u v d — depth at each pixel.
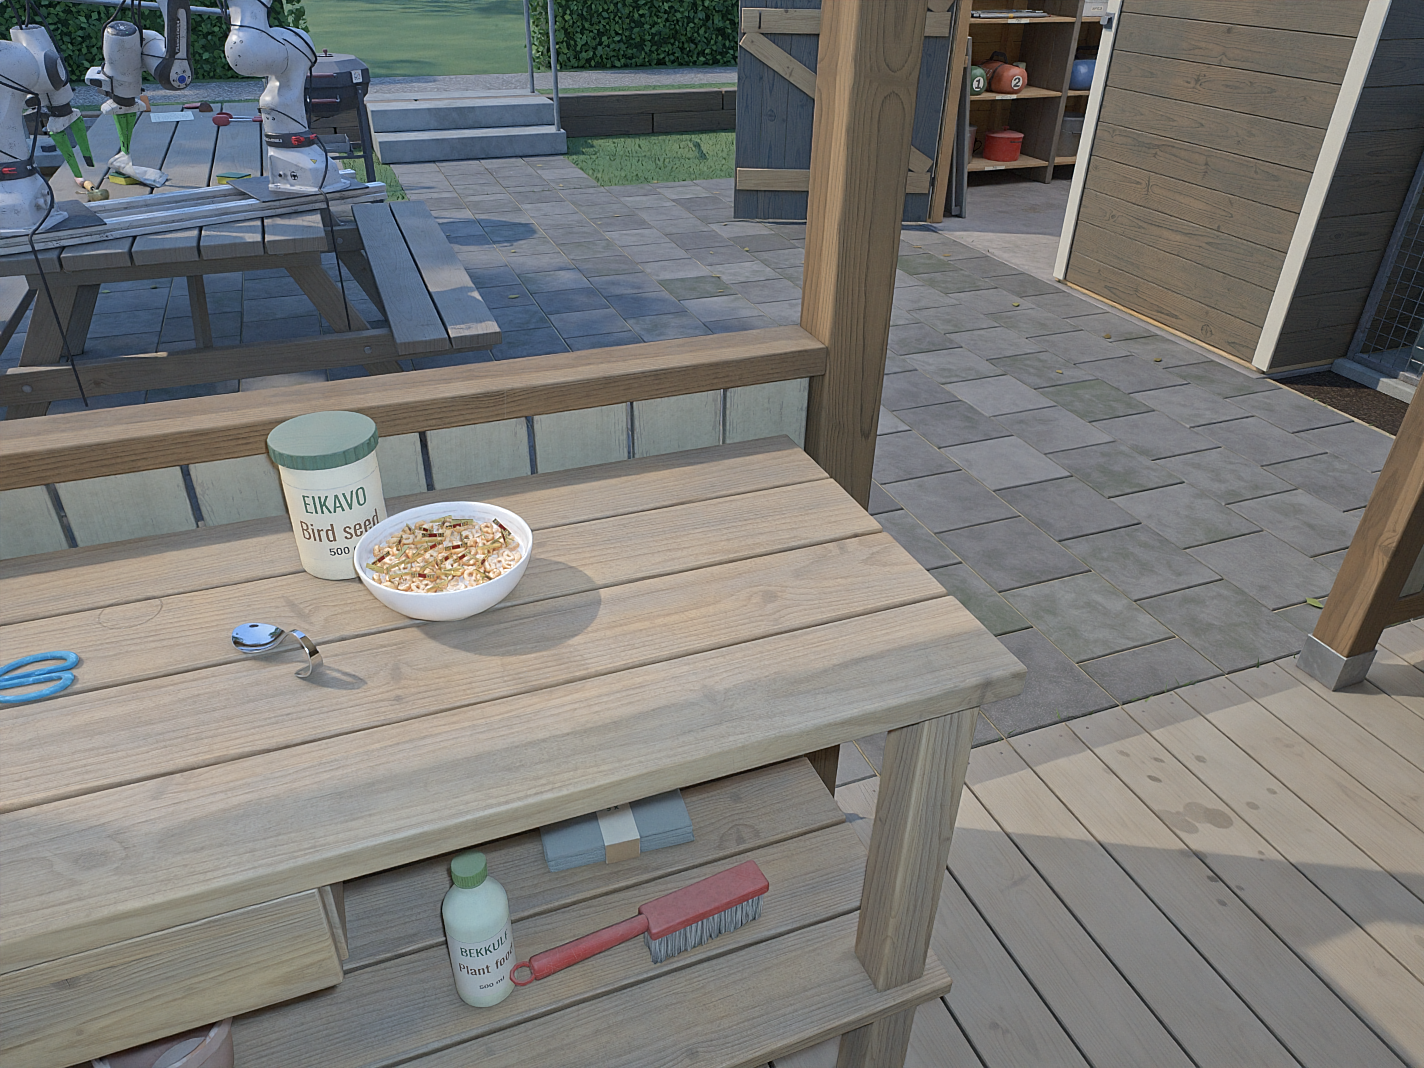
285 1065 1.037
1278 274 3.606
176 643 0.902
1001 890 1.724
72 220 2.393
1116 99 4.169
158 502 1.088
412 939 1.167
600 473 1.194
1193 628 2.382
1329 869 1.774
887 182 1.179
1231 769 1.982
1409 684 2.218
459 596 0.876
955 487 2.969
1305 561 2.647
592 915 1.199
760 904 1.184
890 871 1.031
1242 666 2.261
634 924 1.108
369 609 0.951
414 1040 1.062
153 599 0.960
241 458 1.098
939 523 2.787
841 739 0.844
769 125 5.316
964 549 2.671
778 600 0.975
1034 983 1.574
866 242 1.209
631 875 1.250
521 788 0.758
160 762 0.776
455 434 1.176
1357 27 3.187
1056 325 4.199
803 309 1.313
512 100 7.283
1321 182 3.378
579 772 0.773
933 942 1.633
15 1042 0.689
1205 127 3.785
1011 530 2.760
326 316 2.825
